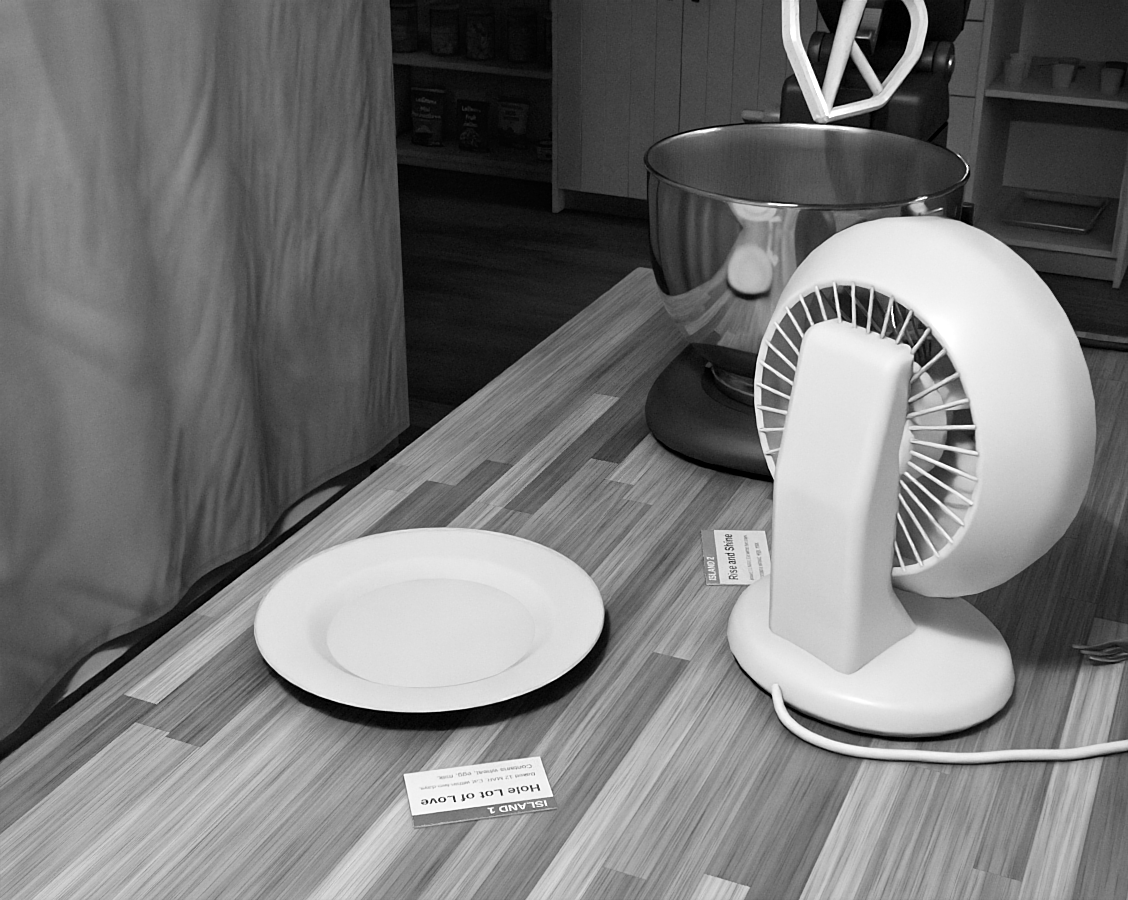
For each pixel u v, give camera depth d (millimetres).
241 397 1147
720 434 1087
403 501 1056
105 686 852
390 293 1333
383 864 721
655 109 4650
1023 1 4628
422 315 4076
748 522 1031
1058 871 719
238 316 1128
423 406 3535
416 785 773
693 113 4606
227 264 1104
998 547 771
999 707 821
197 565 1150
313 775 781
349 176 1233
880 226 796
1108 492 1074
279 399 1221
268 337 1190
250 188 1134
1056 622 918
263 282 1172
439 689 825
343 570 939
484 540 970
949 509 828
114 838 737
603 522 1030
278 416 1223
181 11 1013
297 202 1187
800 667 829
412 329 3982
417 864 721
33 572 989
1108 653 883
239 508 1172
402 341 1367
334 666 848
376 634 893
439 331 3970
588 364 1283
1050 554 993
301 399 1248
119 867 718
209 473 1139
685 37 4528
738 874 716
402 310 1358
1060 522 770
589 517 1036
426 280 4331
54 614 1018
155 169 1026
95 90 951
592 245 4628
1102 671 871
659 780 779
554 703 840
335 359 1274
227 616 920
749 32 4444
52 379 978
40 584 998
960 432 823
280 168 1162
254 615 921
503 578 942
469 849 731
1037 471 747
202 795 767
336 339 1268
